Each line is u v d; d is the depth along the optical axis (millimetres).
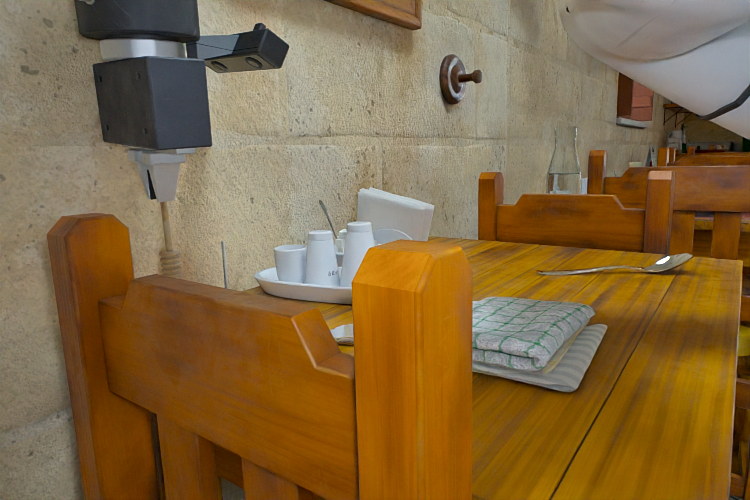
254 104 670
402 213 753
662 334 455
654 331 463
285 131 720
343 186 832
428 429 198
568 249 856
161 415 343
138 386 356
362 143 866
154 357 336
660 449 282
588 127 2054
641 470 264
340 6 791
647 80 404
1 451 467
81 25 420
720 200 1055
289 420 263
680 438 292
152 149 468
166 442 353
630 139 2795
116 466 396
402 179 972
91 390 376
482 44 1208
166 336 323
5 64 445
